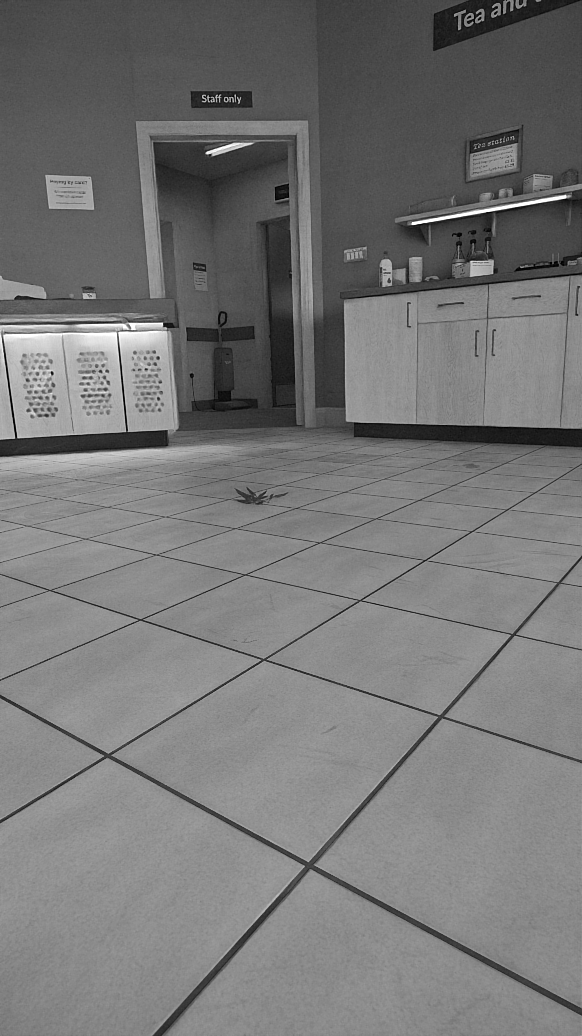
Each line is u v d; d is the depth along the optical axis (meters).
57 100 4.049
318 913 0.518
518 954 0.475
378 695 0.859
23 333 3.517
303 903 0.528
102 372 3.601
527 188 3.439
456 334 3.417
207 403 7.409
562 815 0.620
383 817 0.626
